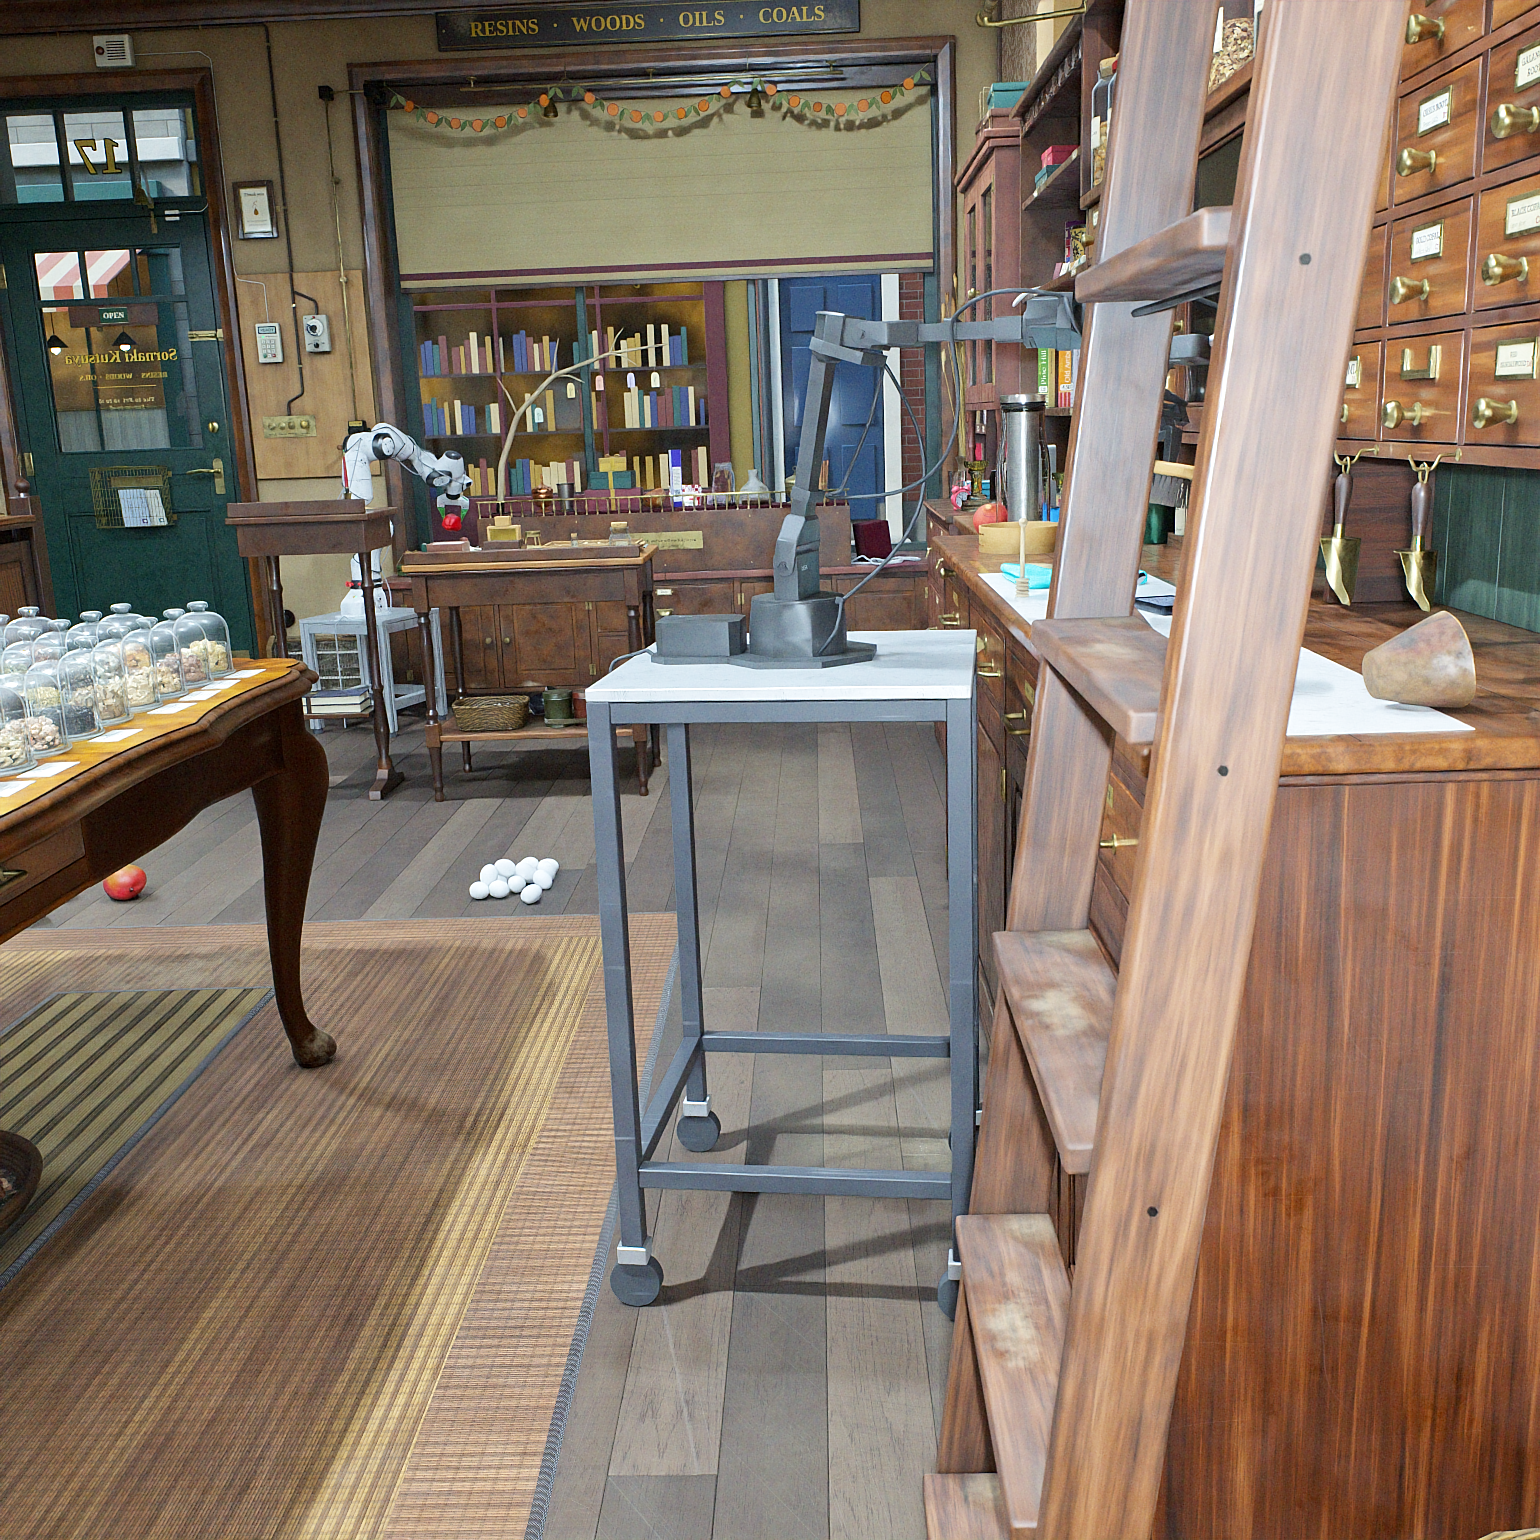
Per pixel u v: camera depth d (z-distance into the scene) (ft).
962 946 6.083
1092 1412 2.767
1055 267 12.887
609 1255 7.119
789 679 6.121
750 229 21.418
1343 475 5.057
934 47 20.315
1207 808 2.502
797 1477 5.581
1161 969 2.569
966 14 20.257
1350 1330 4.273
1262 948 4.022
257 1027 9.981
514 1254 7.126
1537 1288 4.227
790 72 20.856
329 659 21.441
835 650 6.542
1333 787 3.917
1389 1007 4.050
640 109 21.151
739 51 20.372
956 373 6.095
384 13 20.397
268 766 8.508
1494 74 4.110
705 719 6.026
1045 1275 3.748
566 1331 6.505
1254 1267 4.236
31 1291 6.968
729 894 12.454
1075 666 3.059
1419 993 4.038
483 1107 8.680
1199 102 3.408
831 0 20.194
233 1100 8.896
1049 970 3.578
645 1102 8.689
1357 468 6.316
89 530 22.317
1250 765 2.484
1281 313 2.321
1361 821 3.935
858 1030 9.609
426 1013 10.112
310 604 22.326
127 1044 9.747
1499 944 4.001
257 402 21.617
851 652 6.562
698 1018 7.898
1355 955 4.019
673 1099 7.273
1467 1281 4.228
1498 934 3.995
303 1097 8.901
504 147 21.292
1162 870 2.529
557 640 20.894
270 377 21.532
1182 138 3.426
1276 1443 4.362
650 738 18.720
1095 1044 3.154
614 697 6.055
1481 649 5.167
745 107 21.107
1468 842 3.940
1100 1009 3.336
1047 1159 4.011
